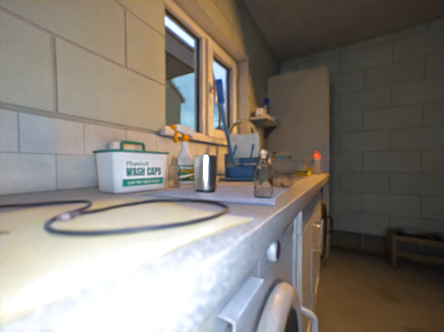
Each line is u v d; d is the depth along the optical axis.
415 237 1.895
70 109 0.629
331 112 2.409
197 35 1.404
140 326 0.099
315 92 2.031
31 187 0.547
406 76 2.084
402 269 1.959
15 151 0.521
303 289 0.799
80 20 0.656
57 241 0.190
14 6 0.534
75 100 0.641
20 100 0.535
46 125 0.573
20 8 0.542
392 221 2.149
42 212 0.307
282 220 0.336
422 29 2.034
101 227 0.232
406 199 2.093
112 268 0.138
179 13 1.219
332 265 2.013
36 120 0.555
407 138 2.082
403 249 2.113
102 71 0.712
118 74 0.763
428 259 2.000
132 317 0.096
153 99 0.907
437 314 1.406
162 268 0.141
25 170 0.537
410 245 2.087
